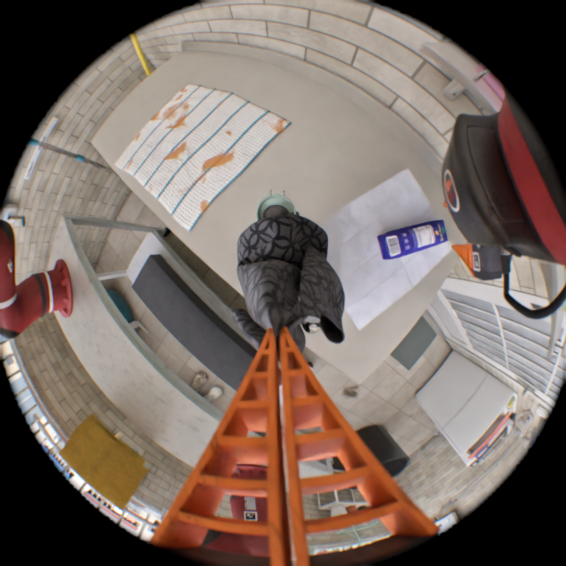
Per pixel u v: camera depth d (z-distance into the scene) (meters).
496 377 0.682
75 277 0.356
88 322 0.374
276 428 0.051
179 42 0.198
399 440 1.461
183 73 0.277
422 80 0.135
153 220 1.171
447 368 1.212
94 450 0.232
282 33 0.160
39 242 0.452
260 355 0.087
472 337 0.803
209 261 0.356
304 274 0.208
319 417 0.065
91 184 0.702
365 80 0.224
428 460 1.234
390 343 0.378
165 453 0.750
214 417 0.406
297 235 0.309
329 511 0.851
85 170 0.578
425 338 1.278
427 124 0.227
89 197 0.753
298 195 0.340
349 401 1.353
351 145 0.323
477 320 0.654
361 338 0.375
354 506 0.832
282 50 0.225
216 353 0.955
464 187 0.051
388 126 0.305
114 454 0.293
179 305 0.922
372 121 0.312
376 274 0.357
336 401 1.351
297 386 0.077
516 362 0.400
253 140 0.321
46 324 0.571
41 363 0.377
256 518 0.238
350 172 0.332
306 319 0.127
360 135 0.319
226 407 1.365
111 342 0.380
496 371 0.651
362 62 0.177
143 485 0.413
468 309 0.685
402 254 0.321
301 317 0.121
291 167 0.332
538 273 0.167
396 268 0.356
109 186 0.878
